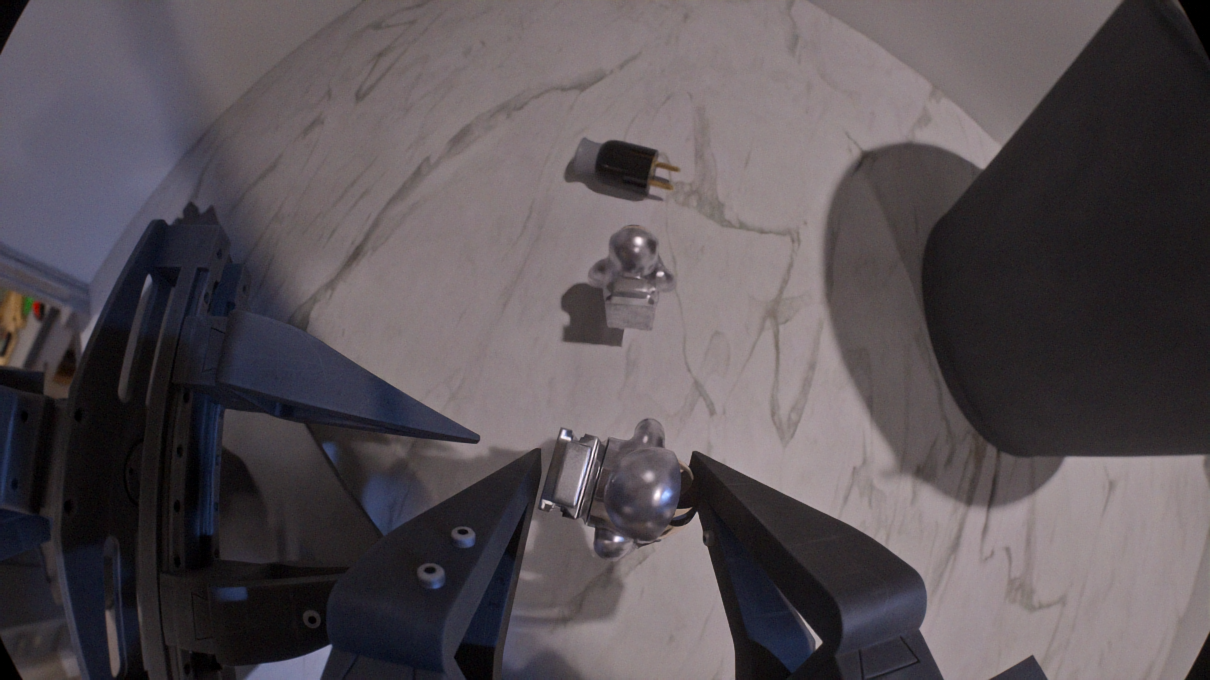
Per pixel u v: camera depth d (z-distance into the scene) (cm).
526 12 40.0
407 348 29.4
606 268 22.5
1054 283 14.6
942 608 22.2
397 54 39.4
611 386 28.2
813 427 26.8
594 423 27.6
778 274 29.8
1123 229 9.6
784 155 32.8
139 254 7.3
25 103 15.3
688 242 30.7
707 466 11.2
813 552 6.7
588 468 11.4
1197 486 20.0
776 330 28.7
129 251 35.4
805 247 30.3
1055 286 14.6
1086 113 10.5
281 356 8.8
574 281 30.2
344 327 30.1
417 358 29.2
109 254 35.9
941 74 34.0
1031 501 23.6
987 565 22.7
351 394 9.9
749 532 8.5
